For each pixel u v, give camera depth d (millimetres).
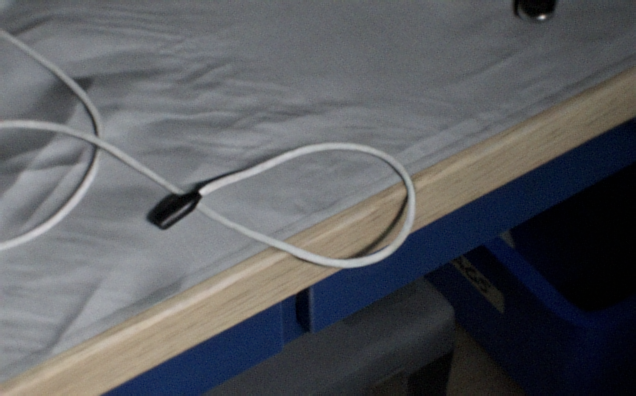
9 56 923
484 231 1023
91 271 803
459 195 875
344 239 835
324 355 1367
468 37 930
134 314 782
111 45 929
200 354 920
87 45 929
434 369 1442
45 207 835
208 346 920
